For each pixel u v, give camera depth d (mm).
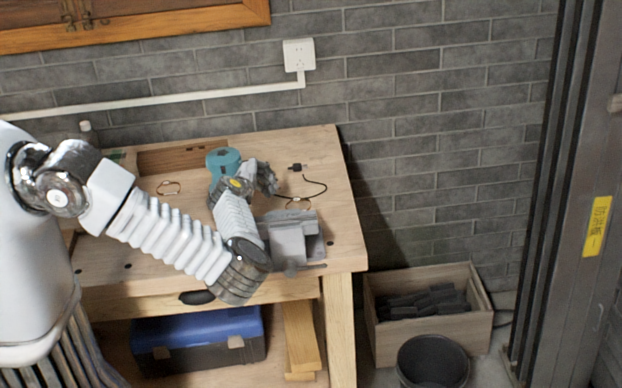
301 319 2101
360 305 2555
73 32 1813
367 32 1919
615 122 1540
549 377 2075
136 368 2080
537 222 1922
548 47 1994
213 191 1374
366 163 2179
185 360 2012
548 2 1911
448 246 2421
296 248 1445
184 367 2031
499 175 2256
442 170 2228
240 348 2008
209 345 1985
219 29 1848
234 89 1971
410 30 1925
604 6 1370
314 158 1887
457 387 2015
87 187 982
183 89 1969
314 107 2043
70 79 1916
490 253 2461
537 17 1935
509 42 1975
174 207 1742
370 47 1945
